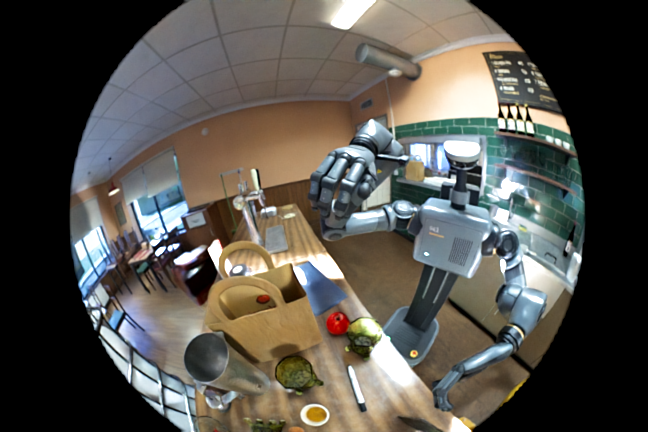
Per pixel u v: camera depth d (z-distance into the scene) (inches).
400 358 11.24
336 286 23.83
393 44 33.77
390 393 7.47
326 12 17.92
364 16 19.08
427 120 55.73
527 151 16.15
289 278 16.64
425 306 29.49
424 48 30.31
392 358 11.54
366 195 6.96
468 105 32.74
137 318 27.47
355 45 38.29
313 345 14.68
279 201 121.34
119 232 57.24
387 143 11.69
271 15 15.64
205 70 31.20
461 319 35.02
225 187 101.99
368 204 152.83
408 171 73.65
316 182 8.13
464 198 14.76
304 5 13.67
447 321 37.23
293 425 4.60
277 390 8.79
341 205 7.61
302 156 116.02
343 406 7.01
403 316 38.18
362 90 89.46
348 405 7.07
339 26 24.57
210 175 94.36
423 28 17.49
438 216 16.86
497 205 34.86
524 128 13.74
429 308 28.60
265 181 112.35
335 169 7.73
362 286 65.42
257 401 6.89
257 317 9.99
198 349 6.82
